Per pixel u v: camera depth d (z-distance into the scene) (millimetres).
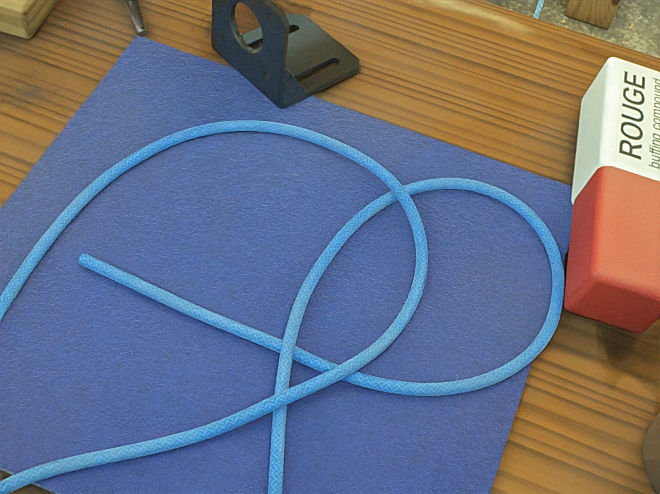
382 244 391
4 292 360
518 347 368
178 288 372
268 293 374
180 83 434
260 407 336
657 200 380
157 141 408
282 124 418
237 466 332
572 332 378
